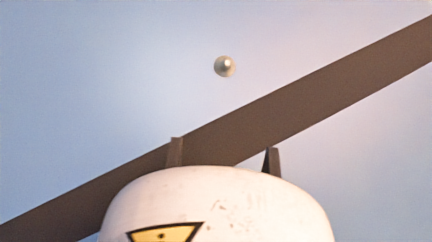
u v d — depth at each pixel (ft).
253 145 0.705
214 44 0.700
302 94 0.715
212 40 0.700
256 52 0.708
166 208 0.334
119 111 0.682
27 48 0.665
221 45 0.702
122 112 0.682
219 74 0.696
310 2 0.720
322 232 0.355
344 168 0.723
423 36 0.745
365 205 0.727
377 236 0.729
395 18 0.739
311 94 0.717
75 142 0.673
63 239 0.668
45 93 0.668
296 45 0.716
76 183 0.672
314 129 0.717
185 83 0.694
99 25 0.680
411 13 0.743
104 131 0.679
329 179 0.719
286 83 0.713
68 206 0.670
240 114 0.703
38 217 0.663
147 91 0.687
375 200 0.729
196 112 0.696
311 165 0.716
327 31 0.723
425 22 0.746
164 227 0.317
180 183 0.357
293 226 0.335
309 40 0.719
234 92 0.703
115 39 0.682
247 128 0.704
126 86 0.684
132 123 0.684
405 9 0.742
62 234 0.668
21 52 0.664
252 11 0.708
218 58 0.696
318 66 0.720
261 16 0.710
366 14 0.732
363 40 0.730
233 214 0.327
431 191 0.743
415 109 0.741
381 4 0.736
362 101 0.728
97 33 0.679
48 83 0.669
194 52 0.697
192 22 0.697
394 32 0.737
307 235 0.336
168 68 0.692
